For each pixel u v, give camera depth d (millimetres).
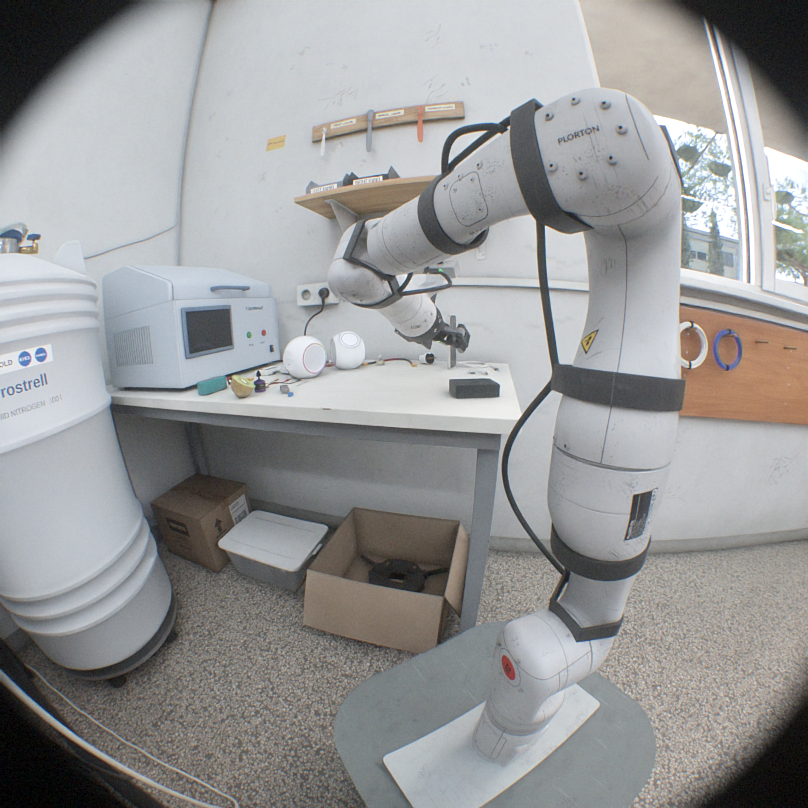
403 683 478
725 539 972
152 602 659
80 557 468
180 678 621
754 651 505
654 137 102
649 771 229
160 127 886
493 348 1044
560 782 260
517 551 1232
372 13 710
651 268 176
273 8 743
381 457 1262
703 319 787
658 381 160
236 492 1229
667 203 140
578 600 267
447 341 606
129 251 970
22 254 374
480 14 639
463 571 948
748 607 665
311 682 701
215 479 1307
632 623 793
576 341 967
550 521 1165
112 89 588
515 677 241
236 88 927
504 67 717
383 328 1115
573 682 225
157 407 701
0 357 308
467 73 756
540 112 141
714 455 918
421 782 288
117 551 571
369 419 555
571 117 125
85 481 509
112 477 610
